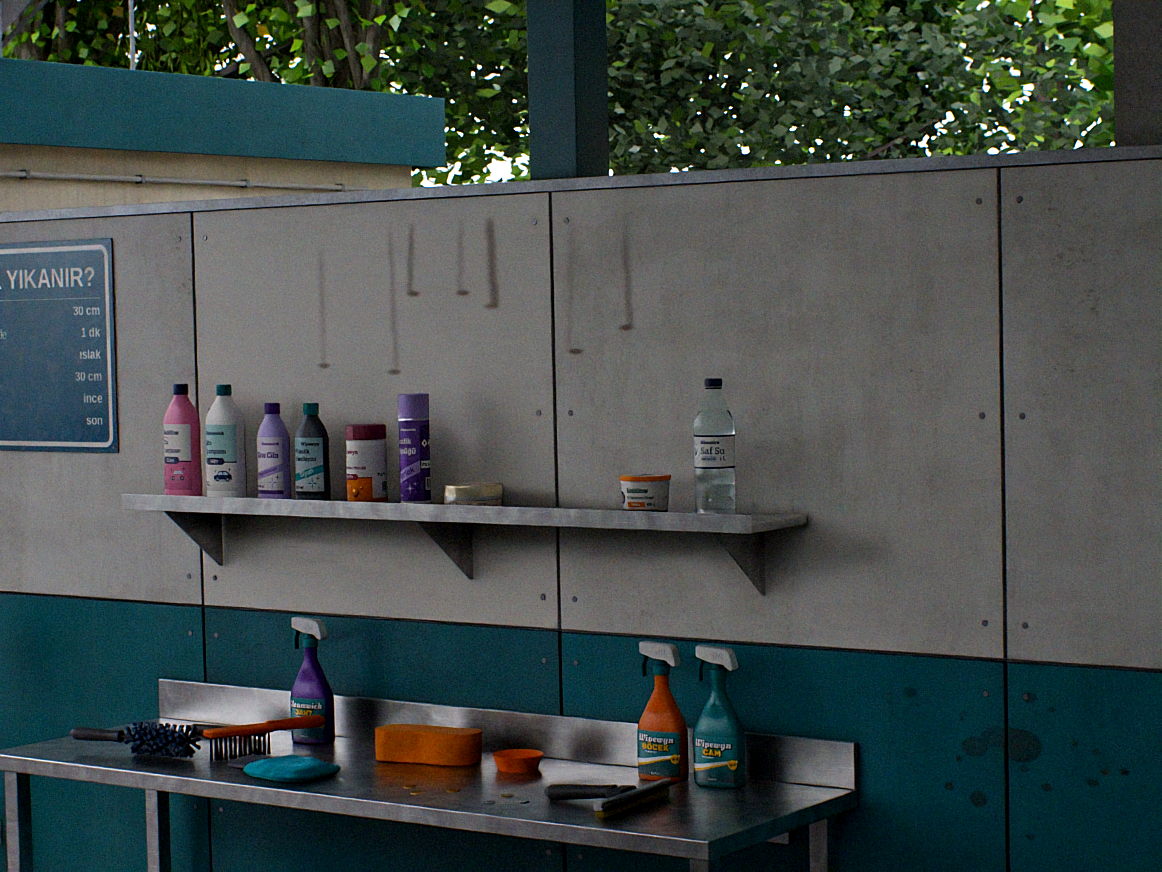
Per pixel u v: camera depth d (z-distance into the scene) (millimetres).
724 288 4866
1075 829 4499
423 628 5339
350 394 5422
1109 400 4422
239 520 5627
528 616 5178
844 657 4755
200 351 5670
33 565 6020
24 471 6021
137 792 5856
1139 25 4430
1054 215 4464
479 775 4972
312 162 12384
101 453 5868
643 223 4966
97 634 5906
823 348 4747
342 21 14561
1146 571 4398
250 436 5596
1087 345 4440
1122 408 4408
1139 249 4375
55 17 16659
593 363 5052
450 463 5275
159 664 5794
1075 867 4503
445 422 5277
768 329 4814
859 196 4687
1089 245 4428
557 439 5113
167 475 5562
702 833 4375
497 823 4570
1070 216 4446
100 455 5870
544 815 4562
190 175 11678
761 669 4861
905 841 4699
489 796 4753
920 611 4657
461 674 5286
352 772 5033
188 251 5676
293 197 5480
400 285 5328
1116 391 4413
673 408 4948
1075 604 4478
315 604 5510
